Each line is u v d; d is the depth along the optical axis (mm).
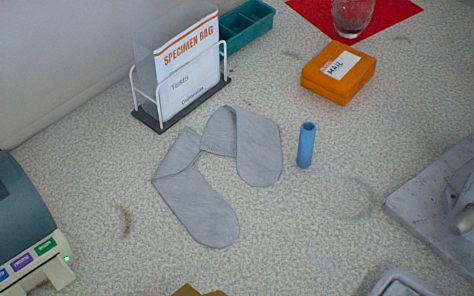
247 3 1084
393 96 953
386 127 909
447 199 765
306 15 1111
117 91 1005
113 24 947
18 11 806
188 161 878
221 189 850
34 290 760
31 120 933
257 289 740
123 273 768
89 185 871
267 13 1082
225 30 1048
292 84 988
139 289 751
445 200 771
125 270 771
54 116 964
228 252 779
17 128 921
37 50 866
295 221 805
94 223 825
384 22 1082
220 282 750
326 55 978
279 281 746
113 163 897
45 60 887
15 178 718
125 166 891
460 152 844
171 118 945
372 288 730
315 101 957
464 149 847
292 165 871
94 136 938
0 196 705
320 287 736
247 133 909
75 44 912
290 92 975
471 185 724
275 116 941
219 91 988
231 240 788
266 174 860
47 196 862
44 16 842
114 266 776
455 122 906
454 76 975
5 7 788
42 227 727
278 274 752
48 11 842
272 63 1027
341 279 741
